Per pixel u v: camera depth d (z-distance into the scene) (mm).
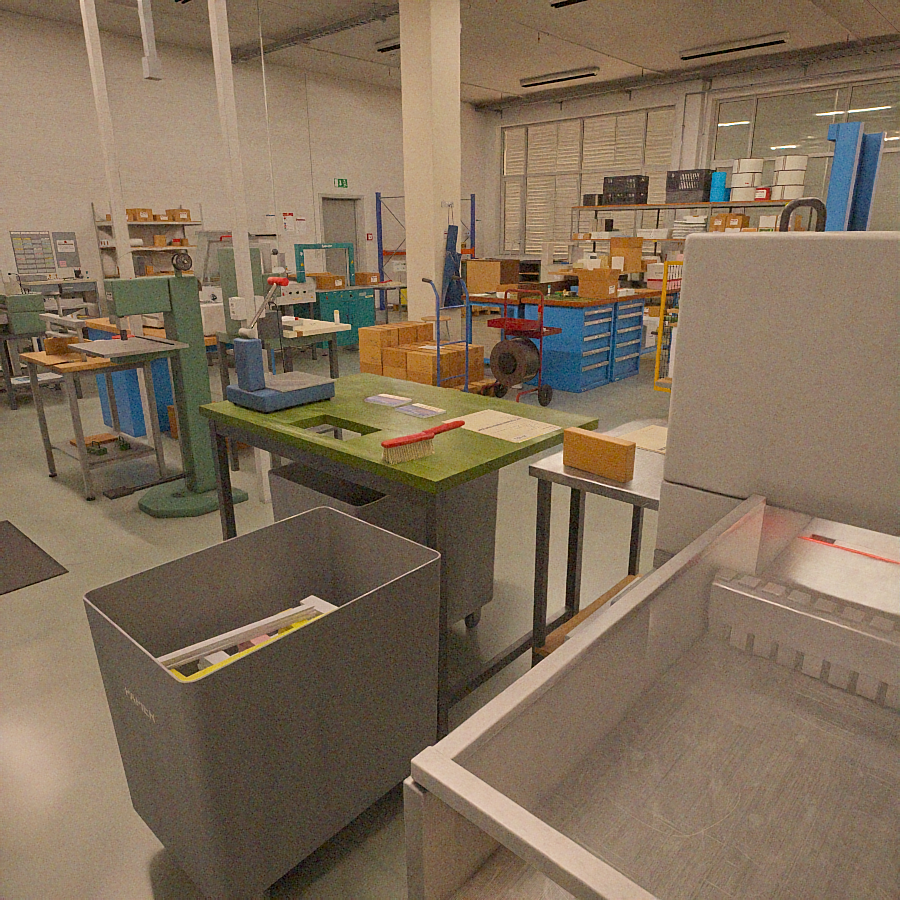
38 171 8690
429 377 5963
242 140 10635
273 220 11318
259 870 1478
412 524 2212
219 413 2382
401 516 2163
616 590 2326
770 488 1161
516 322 5926
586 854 493
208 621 1807
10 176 8478
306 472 2460
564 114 13339
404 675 1708
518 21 8647
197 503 3805
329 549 2059
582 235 11471
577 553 2402
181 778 1381
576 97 12874
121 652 1434
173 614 1727
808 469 1112
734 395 1165
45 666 2464
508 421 2239
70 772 1979
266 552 1908
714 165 11836
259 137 10836
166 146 9801
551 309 6500
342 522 1986
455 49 7083
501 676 2393
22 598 2924
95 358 3982
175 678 1250
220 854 1388
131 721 1521
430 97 6984
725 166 11720
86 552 3341
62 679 2392
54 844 1747
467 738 611
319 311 8350
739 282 1116
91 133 9051
